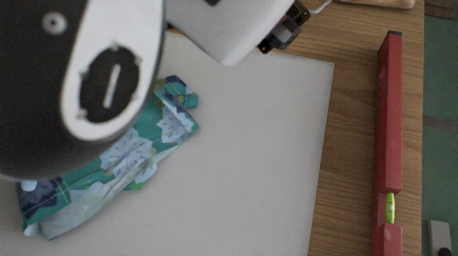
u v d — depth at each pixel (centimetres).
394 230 46.0
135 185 52.8
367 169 55.5
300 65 65.0
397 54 59.7
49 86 12.3
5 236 50.4
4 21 11.6
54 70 12.2
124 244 50.0
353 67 64.9
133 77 15.7
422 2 72.9
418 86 63.0
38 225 51.0
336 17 70.8
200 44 21.3
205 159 56.1
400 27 69.6
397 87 56.5
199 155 56.5
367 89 62.7
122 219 51.6
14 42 11.7
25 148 13.2
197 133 58.3
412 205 52.9
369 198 53.3
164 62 65.2
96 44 13.3
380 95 59.5
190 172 55.1
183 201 52.9
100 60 13.8
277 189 53.8
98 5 12.9
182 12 21.1
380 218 49.1
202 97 61.6
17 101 12.1
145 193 53.5
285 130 58.6
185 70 64.4
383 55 62.5
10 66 11.8
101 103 14.6
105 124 15.3
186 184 54.2
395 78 57.4
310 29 69.3
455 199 131.7
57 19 11.8
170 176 54.8
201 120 59.5
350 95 62.1
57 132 13.3
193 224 51.3
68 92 13.0
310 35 68.6
